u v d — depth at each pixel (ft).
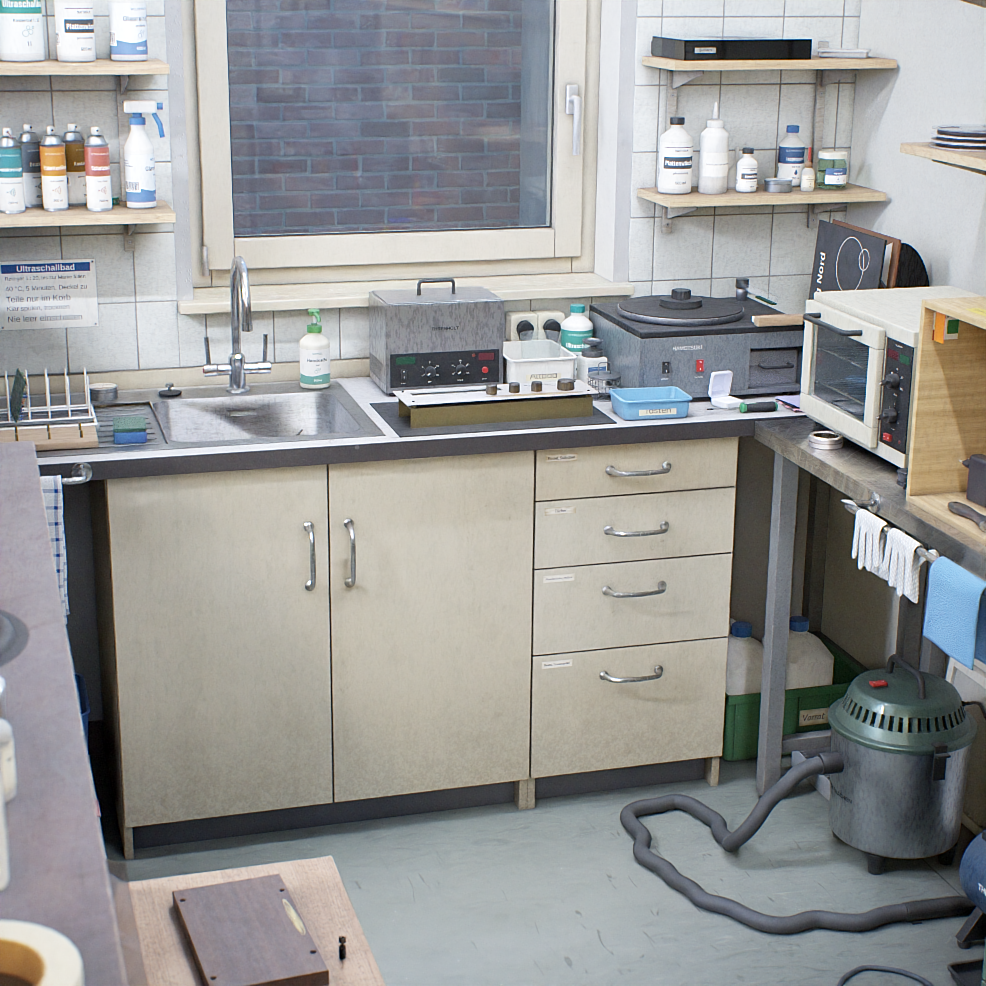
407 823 12.885
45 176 12.198
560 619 12.686
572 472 12.389
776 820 12.993
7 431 11.813
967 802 12.952
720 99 13.884
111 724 12.796
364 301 13.382
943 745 11.838
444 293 13.242
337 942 6.498
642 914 11.704
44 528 5.369
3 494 5.697
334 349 13.581
